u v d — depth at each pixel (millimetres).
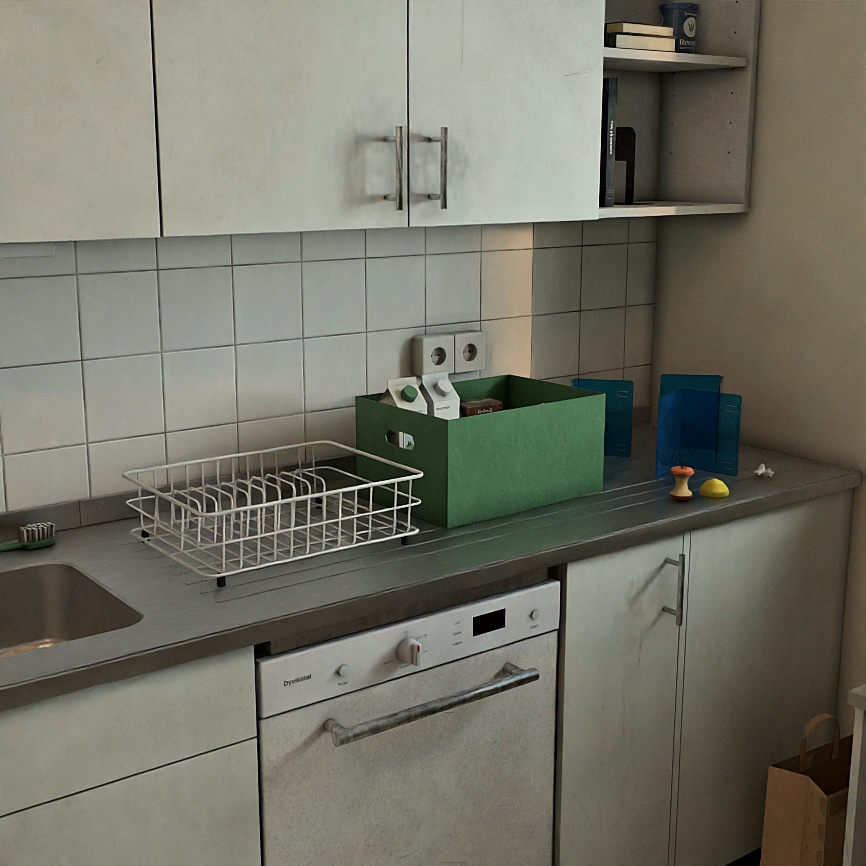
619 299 2927
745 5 2652
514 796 2158
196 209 1861
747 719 2527
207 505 2338
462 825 2093
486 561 2007
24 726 1573
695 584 2347
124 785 1675
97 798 1654
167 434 2274
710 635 2403
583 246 2826
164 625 1738
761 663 2522
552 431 2313
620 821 2335
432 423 2179
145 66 1774
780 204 2672
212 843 1779
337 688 1873
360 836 1958
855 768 2223
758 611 2484
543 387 2520
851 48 2485
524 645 2107
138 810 1695
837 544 2613
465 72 2118
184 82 1814
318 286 2415
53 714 1594
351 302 2468
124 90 1761
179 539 2129
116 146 1768
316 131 1962
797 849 2450
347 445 2524
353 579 1929
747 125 2689
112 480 2224
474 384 2541
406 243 2524
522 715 2134
